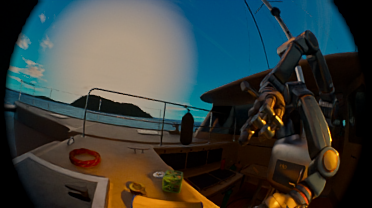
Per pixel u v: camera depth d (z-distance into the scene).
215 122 2.421
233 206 0.982
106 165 0.464
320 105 0.195
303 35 0.142
